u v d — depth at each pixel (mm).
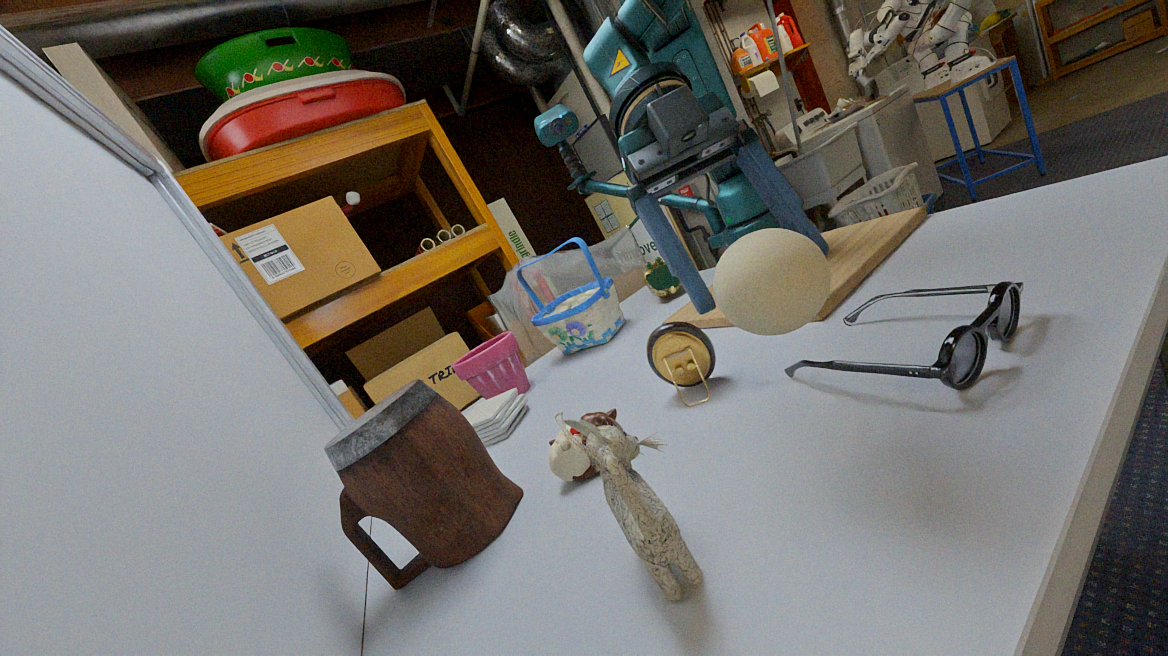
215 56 1245
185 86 1422
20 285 272
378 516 393
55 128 498
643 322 897
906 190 2424
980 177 3201
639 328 870
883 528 233
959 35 2643
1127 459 999
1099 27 4584
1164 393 1092
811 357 431
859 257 557
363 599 445
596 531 356
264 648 264
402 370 1355
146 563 224
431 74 2127
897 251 559
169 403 344
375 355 1552
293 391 724
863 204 2443
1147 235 339
